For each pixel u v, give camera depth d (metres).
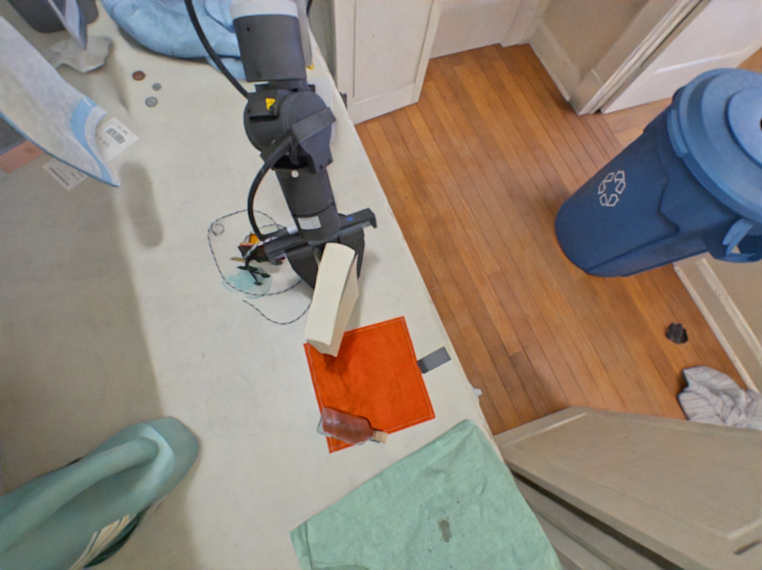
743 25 1.538
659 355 1.513
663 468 0.736
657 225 1.141
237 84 0.327
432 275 1.518
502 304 1.511
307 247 0.405
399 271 0.551
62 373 0.463
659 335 1.540
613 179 1.251
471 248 1.574
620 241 1.299
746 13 1.458
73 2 0.463
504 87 1.872
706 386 1.451
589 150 1.804
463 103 1.813
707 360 1.528
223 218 0.549
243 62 0.283
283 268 0.535
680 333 1.517
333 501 0.451
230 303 0.511
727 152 0.906
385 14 1.225
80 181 0.543
